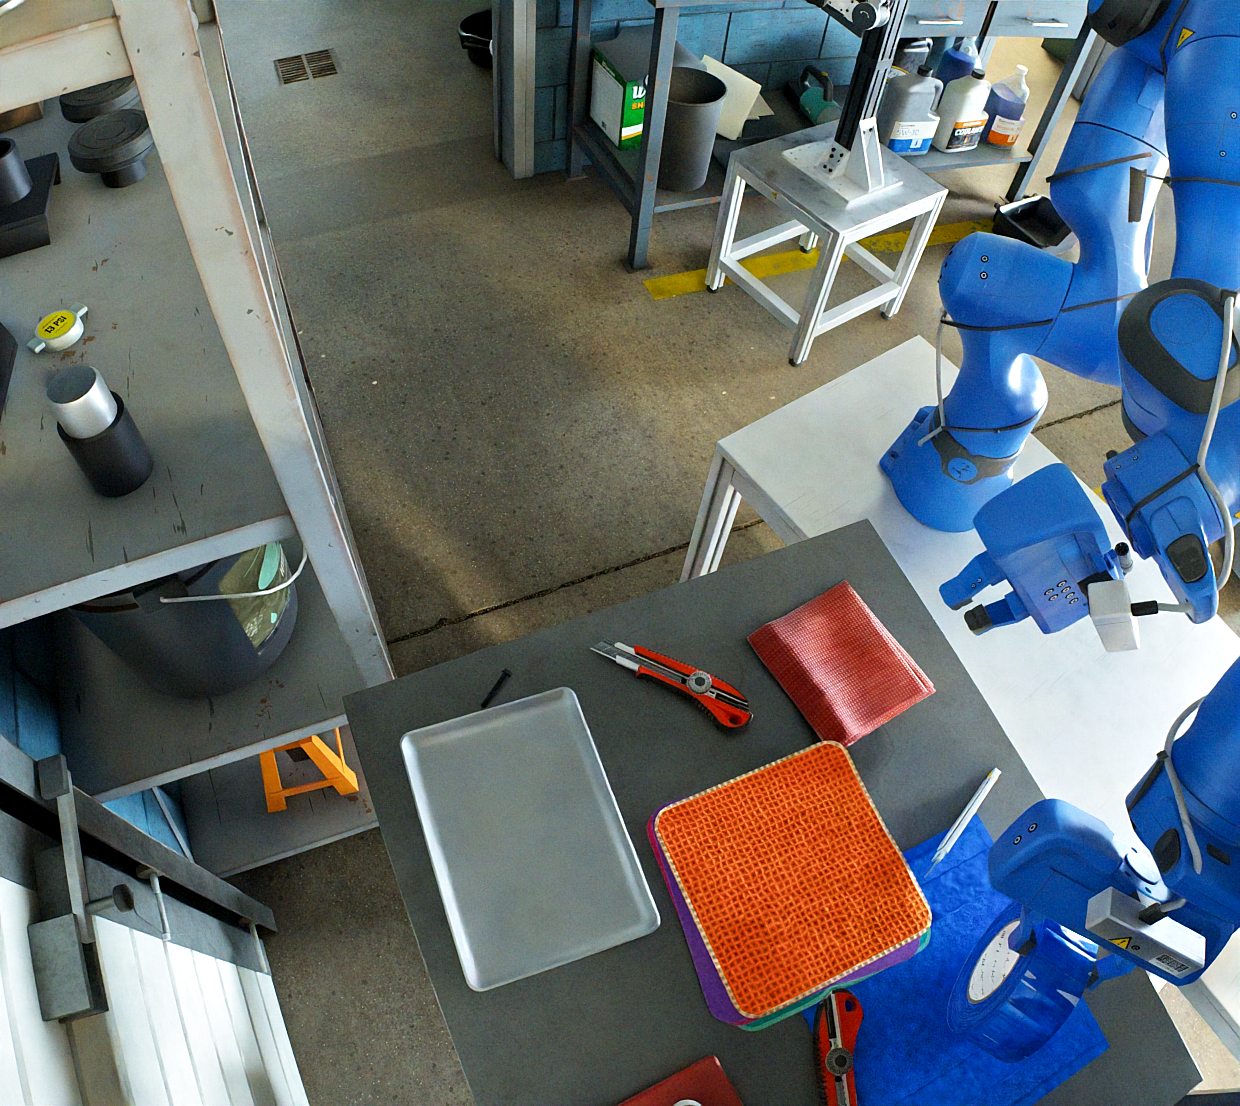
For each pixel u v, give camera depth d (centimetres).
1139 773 91.4
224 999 110.0
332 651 109.8
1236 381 48.5
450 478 203.5
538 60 241.6
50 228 90.2
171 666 94.7
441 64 318.9
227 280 49.4
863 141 196.1
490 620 183.5
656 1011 66.1
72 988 62.9
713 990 66.9
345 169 272.8
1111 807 88.9
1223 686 49.5
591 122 258.3
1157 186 74.7
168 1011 89.0
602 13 236.0
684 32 251.7
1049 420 231.7
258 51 322.0
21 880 67.4
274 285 148.1
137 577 68.2
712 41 258.2
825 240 198.8
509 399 218.8
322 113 293.4
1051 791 89.7
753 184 209.5
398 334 229.4
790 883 72.0
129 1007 79.3
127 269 86.4
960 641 99.8
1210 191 57.7
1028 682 97.3
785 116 271.2
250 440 74.2
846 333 243.6
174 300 83.9
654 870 72.8
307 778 147.2
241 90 302.4
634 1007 66.2
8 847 67.3
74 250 88.0
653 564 194.5
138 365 78.5
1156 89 69.3
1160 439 52.3
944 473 102.7
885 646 86.0
